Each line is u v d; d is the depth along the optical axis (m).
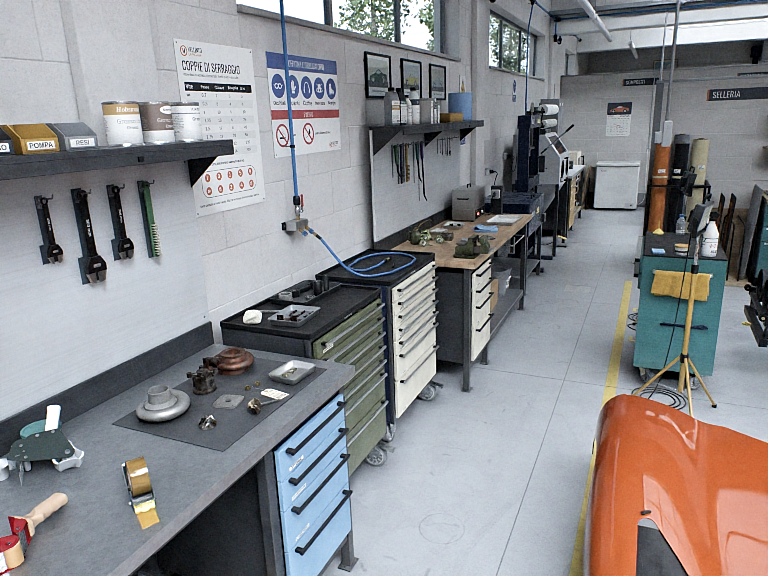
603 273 6.655
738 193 6.401
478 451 3.241
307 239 3.284
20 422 1.722
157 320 2.189
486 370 4.257
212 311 2.605
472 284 3.777
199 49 2.388
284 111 2.968
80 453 1.609
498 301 5.164
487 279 4.078
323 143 3.344
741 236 6.466
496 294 5.087
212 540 2.059
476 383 4.058
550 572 2.374
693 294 3.295
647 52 14.268
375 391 2.938
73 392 1.877
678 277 3.607
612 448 2.228
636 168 10.400
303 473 1.914
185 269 2.300
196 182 2.438
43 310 1.767
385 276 3.174
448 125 4.388
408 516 2.736
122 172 1.987
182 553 2.151
